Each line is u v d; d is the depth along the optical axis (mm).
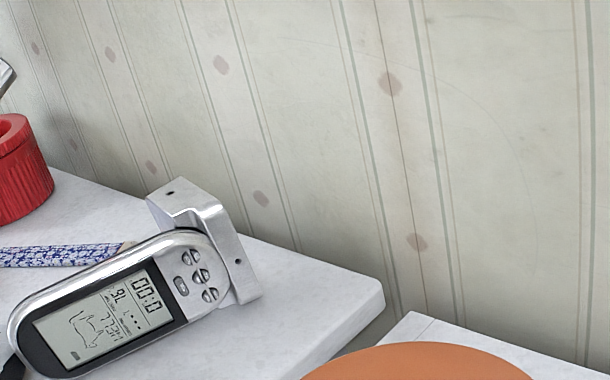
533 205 343
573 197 324
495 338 417
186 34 452
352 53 368
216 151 504
